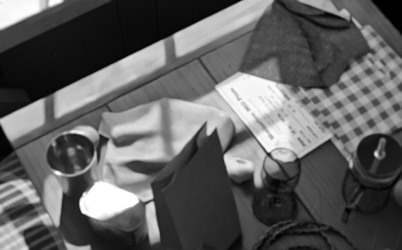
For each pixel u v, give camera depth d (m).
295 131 1.419
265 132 1.419
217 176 1.160
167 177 1.065
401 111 1.434
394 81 1.461
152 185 1.065
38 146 1.420
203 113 1.427
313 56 1.490
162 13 1.822
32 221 1.592
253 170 1.355
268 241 1.317
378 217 1.340
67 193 1.342
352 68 1.479
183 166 1.132
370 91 1.453
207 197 1.163
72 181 1.283
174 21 1.872
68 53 1.753
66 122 1.443
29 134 1.432
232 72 1.487
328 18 1.526
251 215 1.347
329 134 1.414
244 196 1.364
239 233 1.327
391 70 1.469
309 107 1.440
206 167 1.120
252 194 1.366
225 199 1.218
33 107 1.459
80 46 1.756
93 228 1.316
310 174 1.382
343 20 1.522
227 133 1.403
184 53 1.510
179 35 1.530
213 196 1.178
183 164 1.127
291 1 1.539
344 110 1.434
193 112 1.429
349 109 1.435
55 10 1.533
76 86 1.479
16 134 1.433
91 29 1.731
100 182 1.383
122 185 1.364
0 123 1.447
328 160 1.394
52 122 1.443
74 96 1.469
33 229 1.583
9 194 1.614
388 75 1.468
